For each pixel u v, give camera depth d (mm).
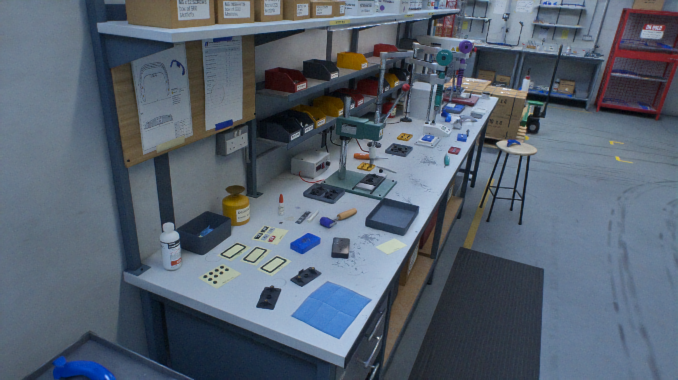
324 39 2281
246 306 1266
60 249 1166
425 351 2379
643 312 2823
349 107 1970
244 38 1599
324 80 2032
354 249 1579
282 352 1313
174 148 1400
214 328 1403
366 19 2033
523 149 3618
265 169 2034
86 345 1227
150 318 1448
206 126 1515
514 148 3626
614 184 4815
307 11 1648
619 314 2788
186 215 1599
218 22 1239
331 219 1728
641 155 5827
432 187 2128
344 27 1875
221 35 1153
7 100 966
